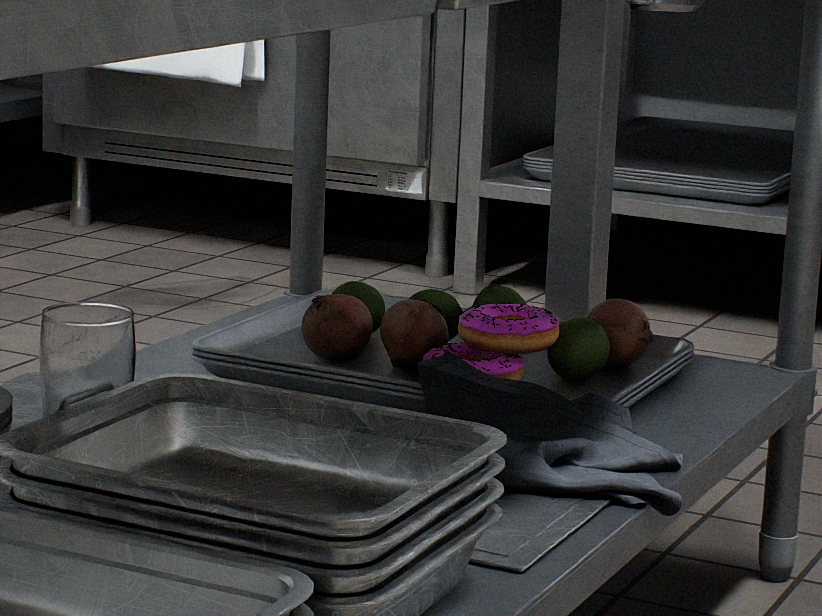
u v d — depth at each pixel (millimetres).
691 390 2193
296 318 2342
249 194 4598
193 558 1353
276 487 1627
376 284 3763
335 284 3750
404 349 2139
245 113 3860
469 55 3621
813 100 2218
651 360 2244
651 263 4045
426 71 3710
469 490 1509
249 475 1654
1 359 3151
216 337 2195
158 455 1679
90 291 3617
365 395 2078
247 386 1681
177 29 960
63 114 4041
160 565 1366
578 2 2436
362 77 3739
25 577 1407
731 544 2467
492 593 1592
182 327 3392
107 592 1380
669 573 2362
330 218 4362
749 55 4264
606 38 2431
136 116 3967
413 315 2137
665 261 4069
